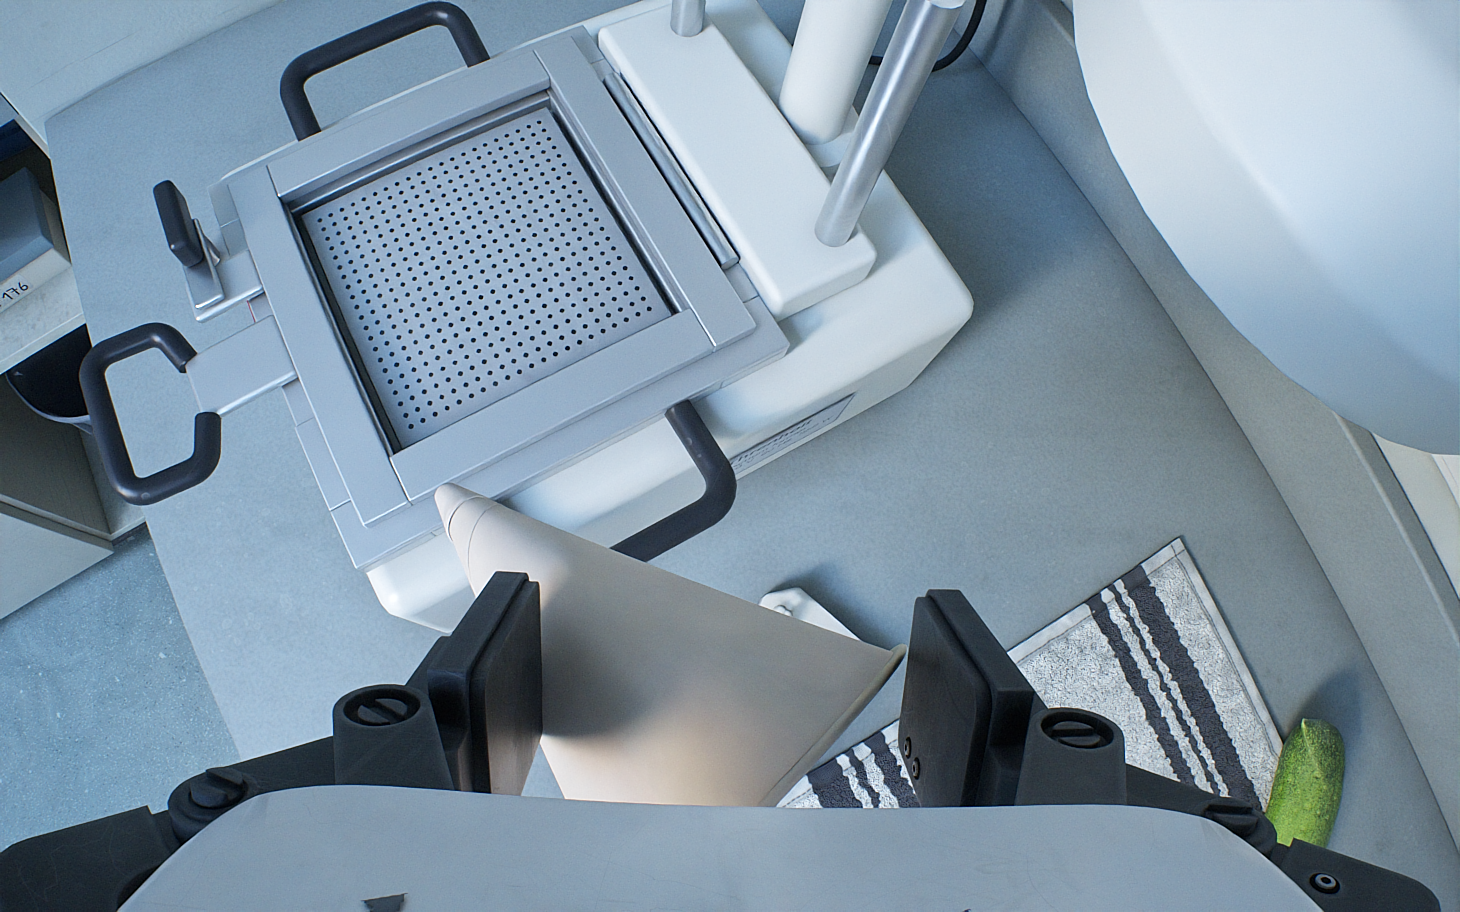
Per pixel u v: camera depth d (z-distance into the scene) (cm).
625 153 32.6
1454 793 41.2
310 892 5.3
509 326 31.3
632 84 33.6
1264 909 5.5
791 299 31.7
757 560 42.0
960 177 50.2
